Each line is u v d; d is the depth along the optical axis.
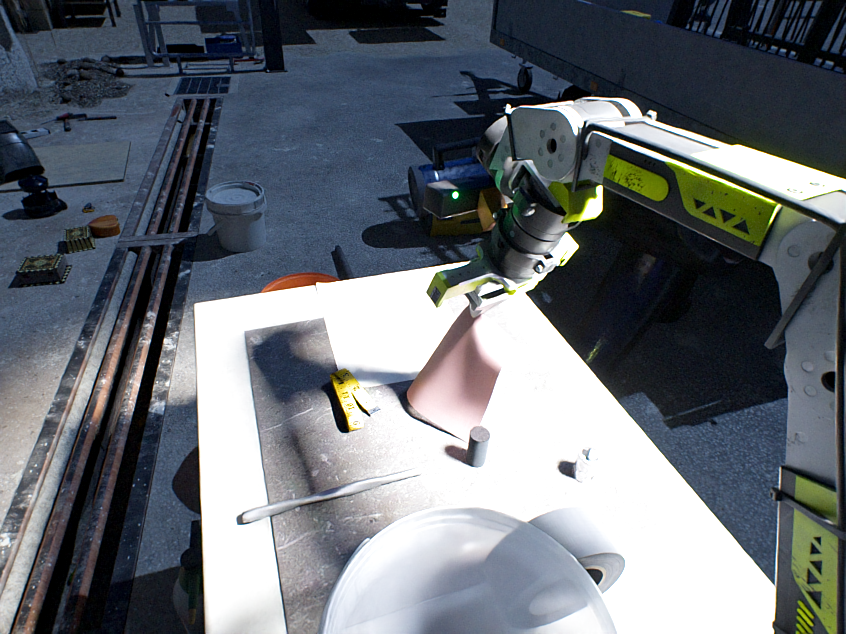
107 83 4.396
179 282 2.275
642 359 1.988
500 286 0.550
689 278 2.027
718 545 0.615
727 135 2.159
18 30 5.905
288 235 2.615
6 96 3.888
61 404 1.722
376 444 0.707
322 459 0.685
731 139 2.142
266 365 0.817
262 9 4.662
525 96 4.610
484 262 0.540
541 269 0.512
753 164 0.334
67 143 3.437
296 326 0.893
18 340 1.954
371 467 0.678
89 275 2.292
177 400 1.752
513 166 0.495
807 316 0.287
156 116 3.895
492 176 0.540
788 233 0.285
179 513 1.436
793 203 0.271
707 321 2.184
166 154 3.405
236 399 0.765
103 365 1.874
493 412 0.758
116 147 3.365
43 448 1.587
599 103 0.422
